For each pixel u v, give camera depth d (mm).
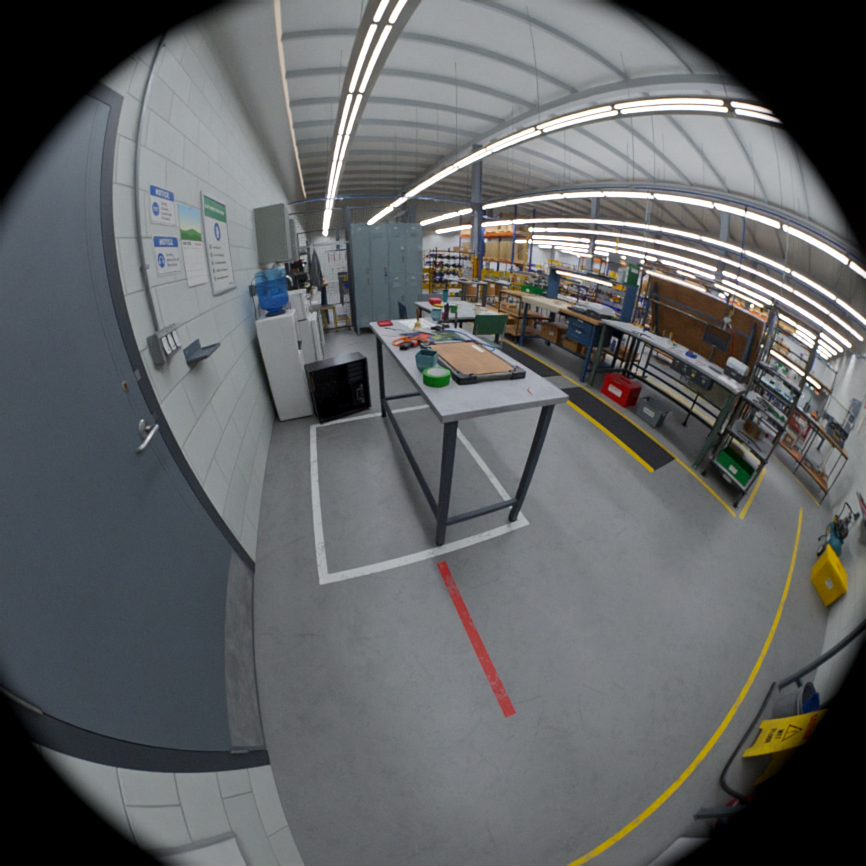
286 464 2026
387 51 653
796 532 1037
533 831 323
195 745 322
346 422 2484
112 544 401
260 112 1490
